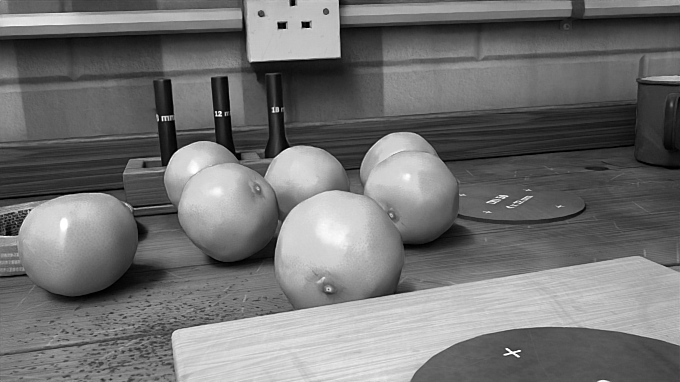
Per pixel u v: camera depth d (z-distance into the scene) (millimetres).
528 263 370
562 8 668
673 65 739
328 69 648
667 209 468
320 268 272
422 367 208
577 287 275
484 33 678
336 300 278
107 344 286
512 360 210
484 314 252
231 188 362
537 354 213
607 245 395
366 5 628
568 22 696
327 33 605
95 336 294
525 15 662
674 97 566
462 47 676
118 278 347
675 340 225
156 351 281
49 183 590
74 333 302
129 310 326
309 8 596
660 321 240
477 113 674
